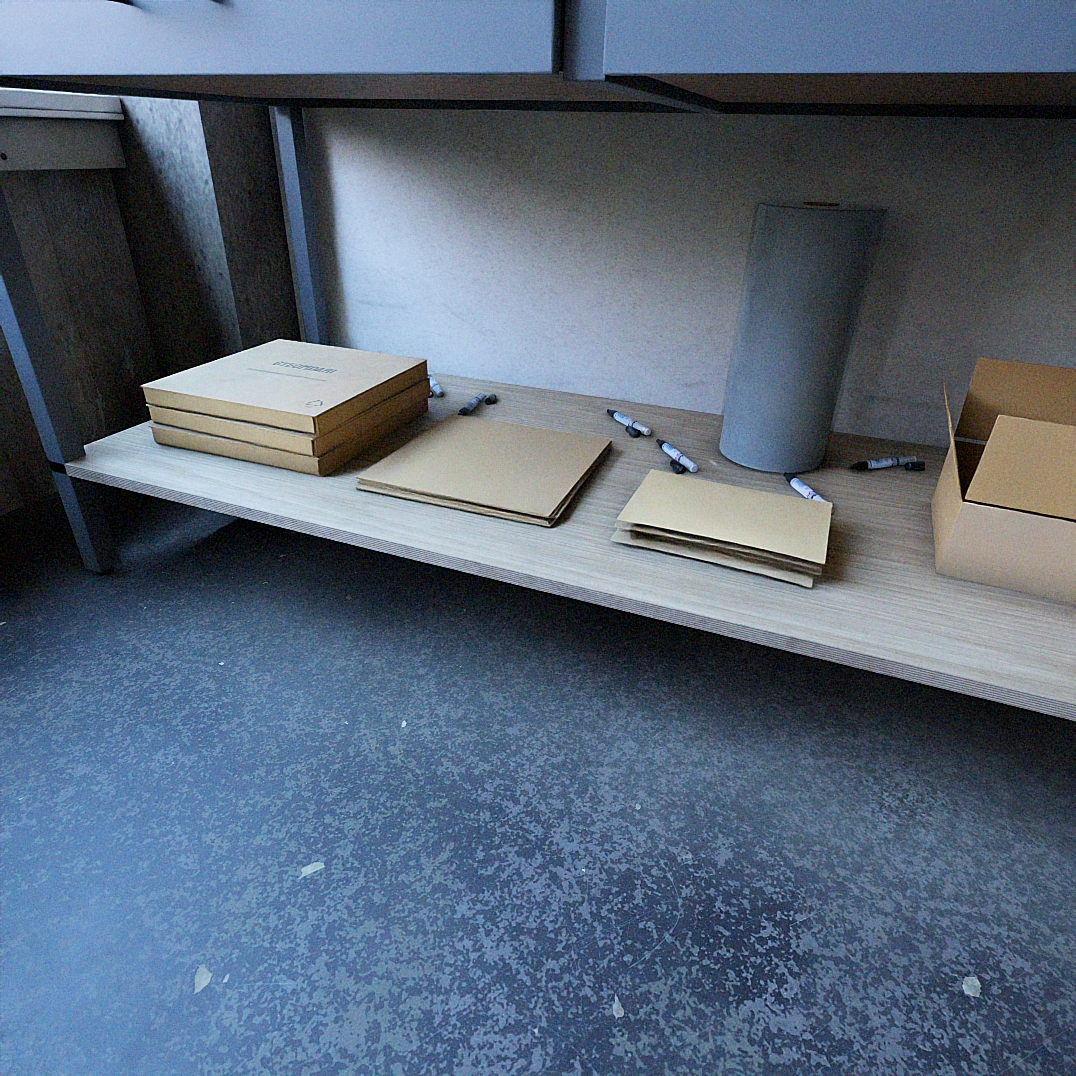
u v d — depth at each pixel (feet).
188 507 4.864
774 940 2.315
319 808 2.723
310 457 3.589
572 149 4.345
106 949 2.236
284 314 5.528
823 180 3.934
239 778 2.839
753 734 3.122
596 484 3.645
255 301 5.217
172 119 4.547
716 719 3.198
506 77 2.368
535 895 2.432
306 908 2.370
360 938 2.287
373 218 5.044
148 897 2.390
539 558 2.987
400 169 4.807
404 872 2.495
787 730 3.149
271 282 5.328
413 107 4.382
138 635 3.623
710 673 3.475
